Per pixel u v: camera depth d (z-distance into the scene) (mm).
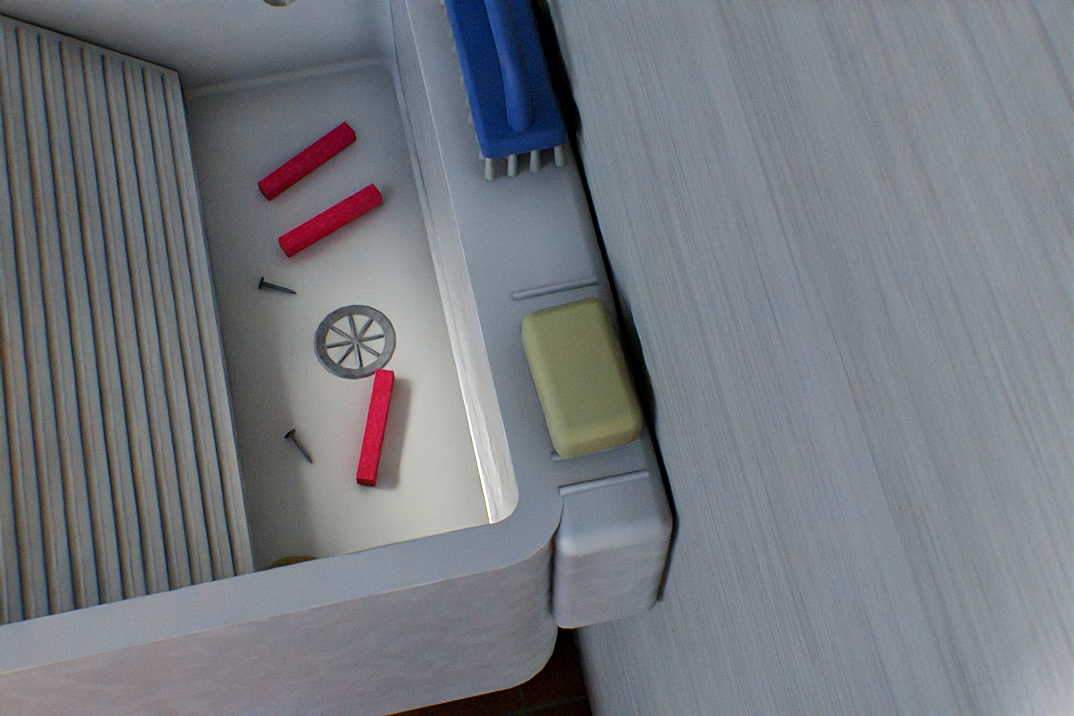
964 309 443
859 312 538
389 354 1292
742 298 699
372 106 1394
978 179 416
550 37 1108
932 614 523
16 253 1162
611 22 875
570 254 1039
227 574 1163
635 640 1285
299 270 1326
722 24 642
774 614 759
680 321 847
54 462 1105
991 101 399
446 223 1155
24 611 1036
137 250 1244
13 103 1225
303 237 1324
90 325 1180
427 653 1075
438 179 1147
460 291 1147
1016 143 389
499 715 1787
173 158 1316
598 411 955
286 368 1288
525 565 963
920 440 502
